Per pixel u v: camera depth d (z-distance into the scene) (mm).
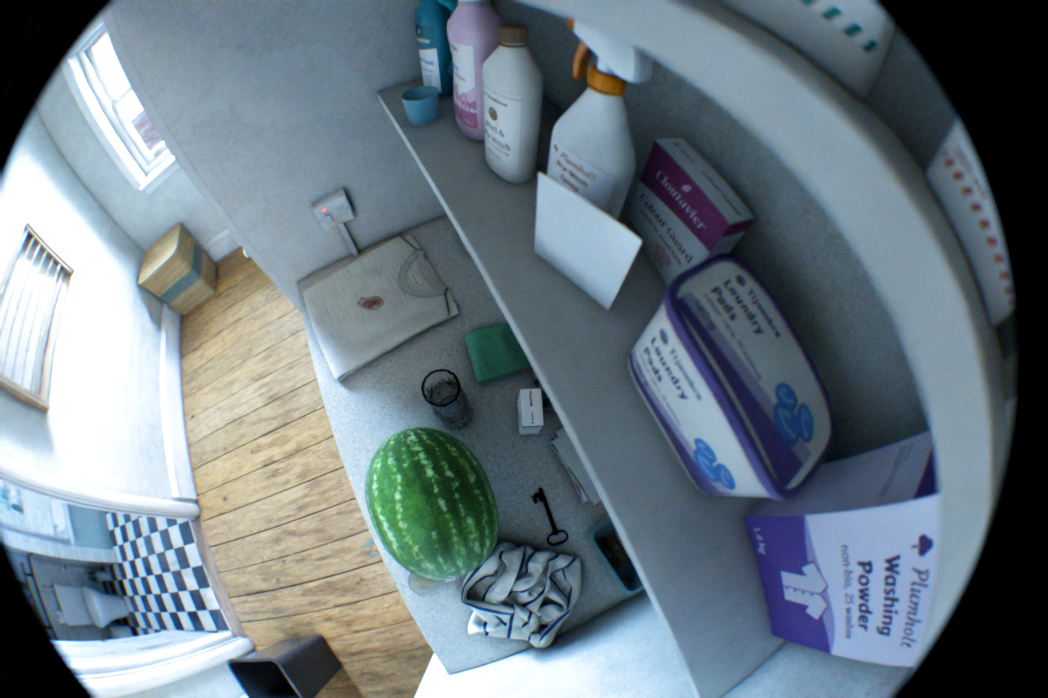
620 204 313
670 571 262
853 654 74
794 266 260
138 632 944
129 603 1050
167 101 283
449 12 355
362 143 663
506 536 699
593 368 336
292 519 1504
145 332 1492
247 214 650
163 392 1545
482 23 280
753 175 258
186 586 1260
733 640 220
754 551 257
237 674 753
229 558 1385
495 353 817
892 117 63
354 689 1142
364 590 1386
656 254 366
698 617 239
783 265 275
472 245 389
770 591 226
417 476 533
